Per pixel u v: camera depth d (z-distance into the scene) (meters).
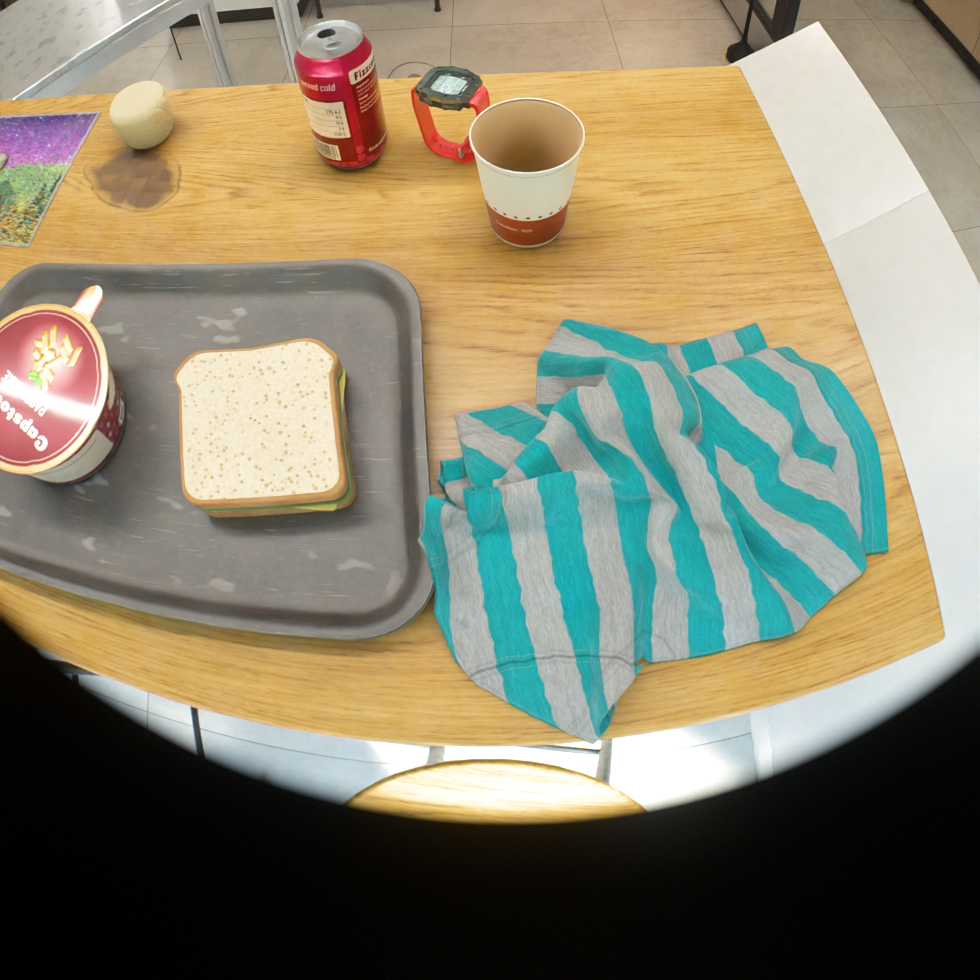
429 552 0.287
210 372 0.365
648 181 0.548
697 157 0.569
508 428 0.370
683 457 0.322
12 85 0.904
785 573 0.278
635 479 0.309
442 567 0.288
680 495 0.320
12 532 0.264
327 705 0.222
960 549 0.377
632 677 0.228
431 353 0.423
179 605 0.248
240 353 0.379
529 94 0.644
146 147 0.582
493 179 0.449
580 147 0.448
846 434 0.349
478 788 0.315
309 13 2.647
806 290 0.449
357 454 0.358
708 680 0.232
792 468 0.334
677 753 0.658
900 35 2.467
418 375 0.387
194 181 0.553
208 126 0.615
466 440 0.365
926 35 2.471
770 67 0.962
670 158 0.569
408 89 0.655
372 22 2.570
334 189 0.547
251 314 0.440
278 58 2.393
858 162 0.761
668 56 2.347
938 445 0.470
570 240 0.501
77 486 0.309
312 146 0.590
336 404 0.356
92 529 0.286
